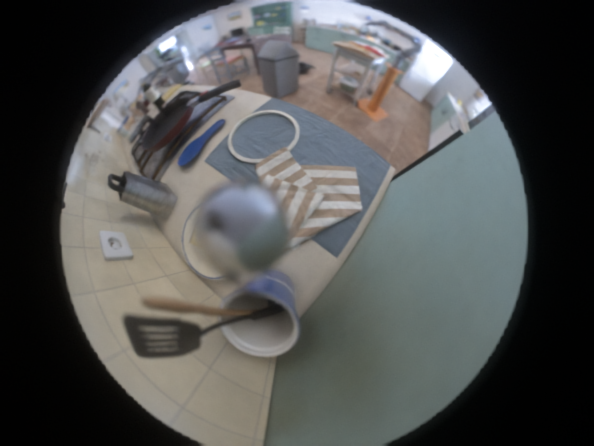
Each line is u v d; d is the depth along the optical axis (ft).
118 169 0.854
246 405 0.286
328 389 0.288
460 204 0.281
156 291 0.574
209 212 0.274
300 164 1.169
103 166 0.484
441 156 0.474
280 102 1.239
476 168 0.192
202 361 0.421
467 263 0.183
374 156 1.185
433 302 0.243
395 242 0.630
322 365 0.436
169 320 0.294
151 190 0.802
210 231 0.263
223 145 1.189
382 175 1.169
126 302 0.306
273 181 1.143
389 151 4.376
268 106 1.233
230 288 1.088
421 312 0.263
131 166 1.204
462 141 0.273
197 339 0.381
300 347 0.701
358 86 3.411
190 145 1.174
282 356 0.762
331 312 0.748
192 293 0.857
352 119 4.480
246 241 0.268
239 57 3.257
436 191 0.461
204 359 0.442
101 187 0.425
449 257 0.266
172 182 1.164
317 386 0.335
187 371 0.299
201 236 0.266
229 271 0.294
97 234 0.284
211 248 0.261
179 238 1.118
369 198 1.149
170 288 0.707
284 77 3.506
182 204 1.144
